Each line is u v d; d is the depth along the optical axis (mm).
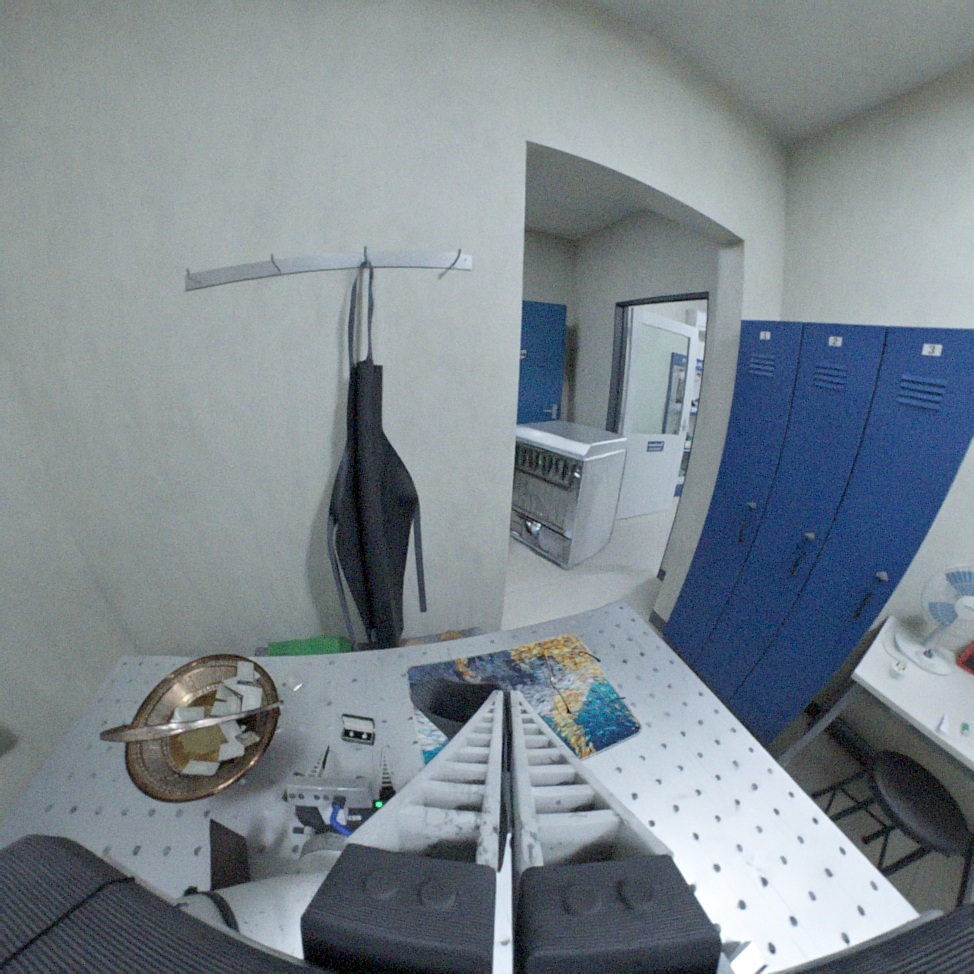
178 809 243
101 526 660
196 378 649
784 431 949
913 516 513
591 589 2232
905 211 494
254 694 369
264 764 352
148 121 326
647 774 375
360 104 478
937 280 481
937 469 447
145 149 354
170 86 307
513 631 714
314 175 539
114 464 625
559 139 642
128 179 369
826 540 801
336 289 692
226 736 324
